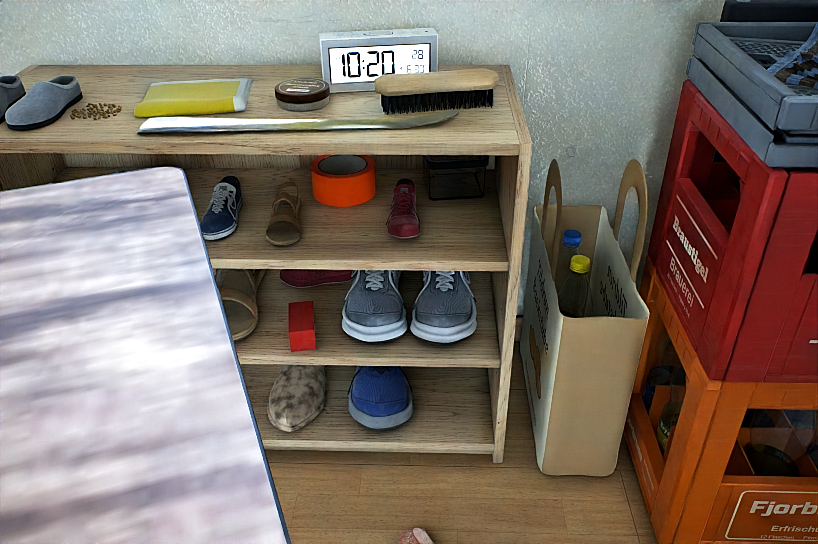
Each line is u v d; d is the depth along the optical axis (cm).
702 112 88.4
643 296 111.6
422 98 97.4
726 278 80.5
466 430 119.1
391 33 100.7
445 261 97.6
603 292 124.5
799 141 69.1
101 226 39.5
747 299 78.5
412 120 92.7
